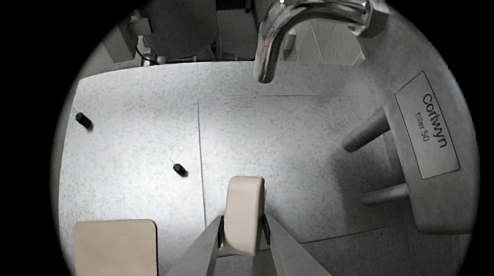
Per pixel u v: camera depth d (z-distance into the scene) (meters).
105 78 0.293
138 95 0.295
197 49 0.944
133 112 0.287
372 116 0.240
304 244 0.282
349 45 0.429
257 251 0.149
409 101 0.085
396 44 0.085
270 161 0.290
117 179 0.261
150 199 0.263
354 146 0.295
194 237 0.261
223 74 0.327
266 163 0.289
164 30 0.774
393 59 0.090
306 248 0.281
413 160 0.088
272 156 0.293
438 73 0.066
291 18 0.088
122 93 0.291
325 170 0.301
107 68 1.197
